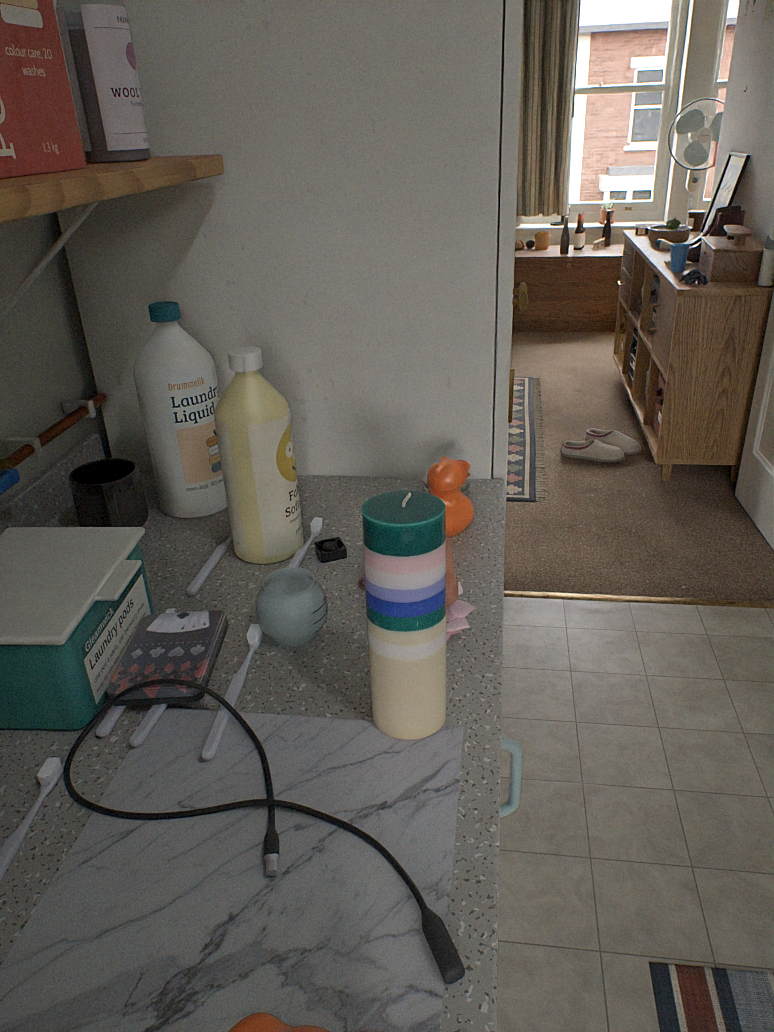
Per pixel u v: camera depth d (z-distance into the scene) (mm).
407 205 944
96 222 1005
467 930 493
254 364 820
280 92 905
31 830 575
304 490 1083
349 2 853
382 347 1032
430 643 606
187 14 880
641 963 1379
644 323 3516
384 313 1010
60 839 567
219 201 972
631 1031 1278
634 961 1382
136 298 1046
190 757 633
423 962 473
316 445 1113
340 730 655
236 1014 450
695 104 5009
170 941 491
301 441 1113
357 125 910
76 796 596
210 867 539
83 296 1055
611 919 1455
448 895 513
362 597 838
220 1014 450
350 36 869
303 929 495
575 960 1388
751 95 3353
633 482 3135
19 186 543
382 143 916
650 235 3649
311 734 652
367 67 881
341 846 551
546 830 1640
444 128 899
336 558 908
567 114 4987
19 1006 459
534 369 4541
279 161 940
